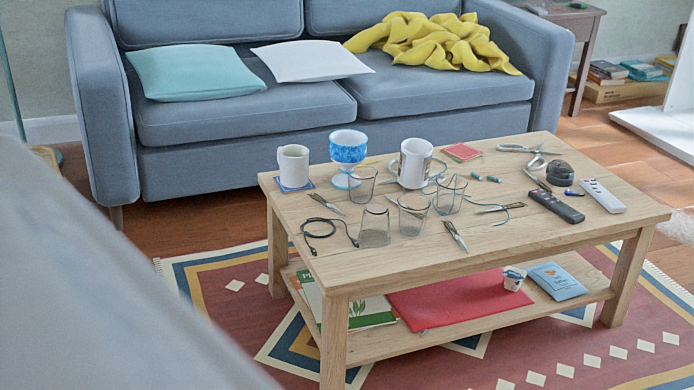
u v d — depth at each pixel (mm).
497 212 1719
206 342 324
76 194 443
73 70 2039
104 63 2038
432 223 1658
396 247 1558
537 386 1746
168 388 237
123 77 2022
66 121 2843
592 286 1938
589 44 3183
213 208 2460
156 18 2524
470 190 1815
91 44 2190
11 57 2651
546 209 1743
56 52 2706
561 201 1745
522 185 1853
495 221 1680
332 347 1541
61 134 2860
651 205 1786
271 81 2421
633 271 1861
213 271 2111
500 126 2682
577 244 1722
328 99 2323
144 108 2185
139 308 330
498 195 1797
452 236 1610
